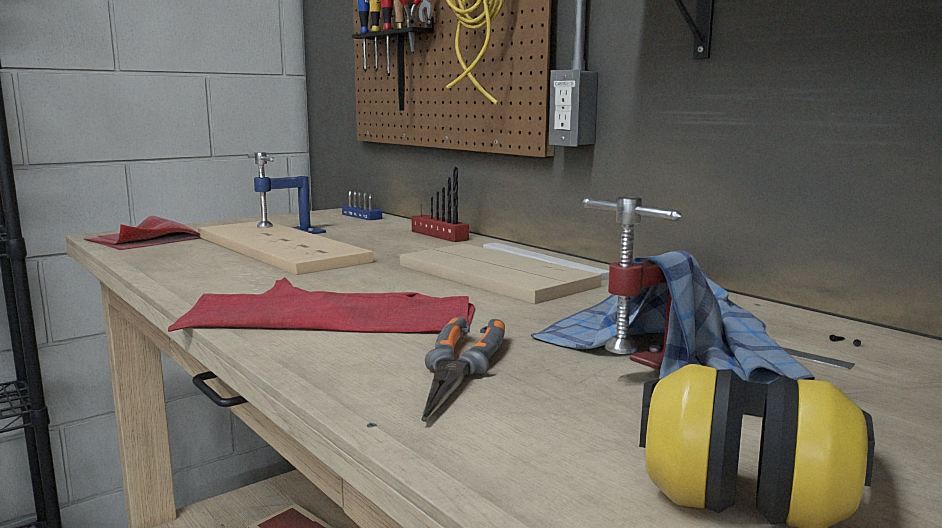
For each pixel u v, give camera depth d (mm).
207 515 1598
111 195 1691
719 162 1012
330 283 1059
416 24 1480
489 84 1330
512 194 1359
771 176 955
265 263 1186
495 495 494
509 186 1363
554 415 619
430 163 1551
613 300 959
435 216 1563
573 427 597
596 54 1157
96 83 1630
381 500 540
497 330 772
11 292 1566
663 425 459
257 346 789
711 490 450
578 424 602
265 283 1058
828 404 432
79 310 1693
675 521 464
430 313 900
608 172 1171
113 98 1657
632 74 1107
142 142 1713
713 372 468
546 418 613
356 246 1326
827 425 425
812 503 427
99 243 1344
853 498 426
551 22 1223
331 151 1887
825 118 890
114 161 1686
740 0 955
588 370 723
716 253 1036
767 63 938
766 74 941
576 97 1141
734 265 1016
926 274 826
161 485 1549
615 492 498
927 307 830
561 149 1245
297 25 1899
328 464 605
